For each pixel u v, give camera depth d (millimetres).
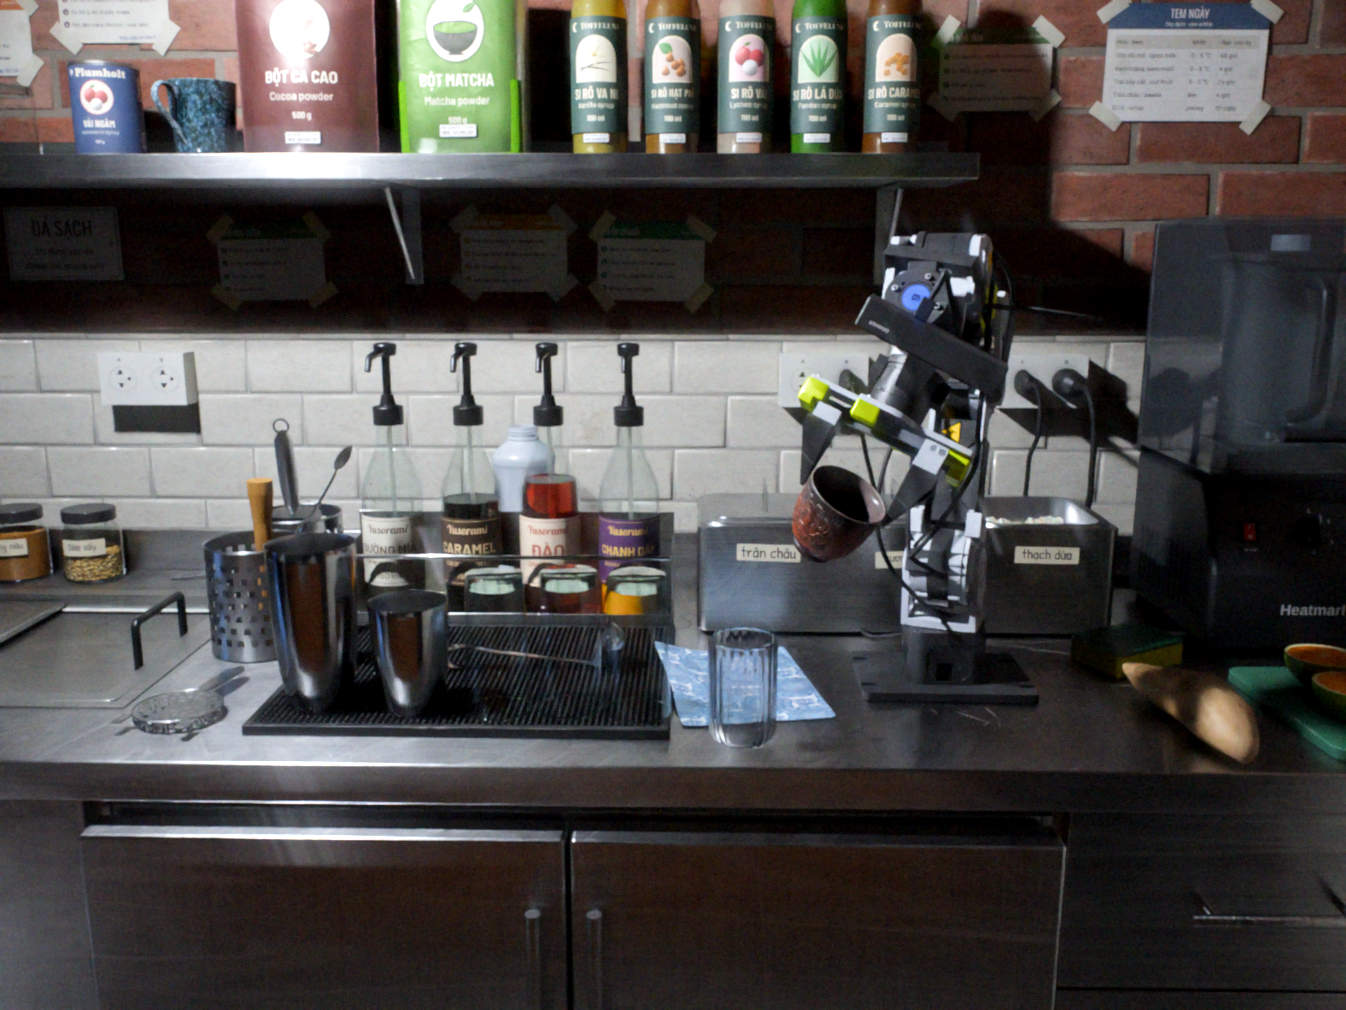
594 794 1063
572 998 1144
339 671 1147
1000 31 1551
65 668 1372
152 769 1068
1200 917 1057
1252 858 1089
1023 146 1584
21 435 1697
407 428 1684
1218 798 1050
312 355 1664
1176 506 1417
